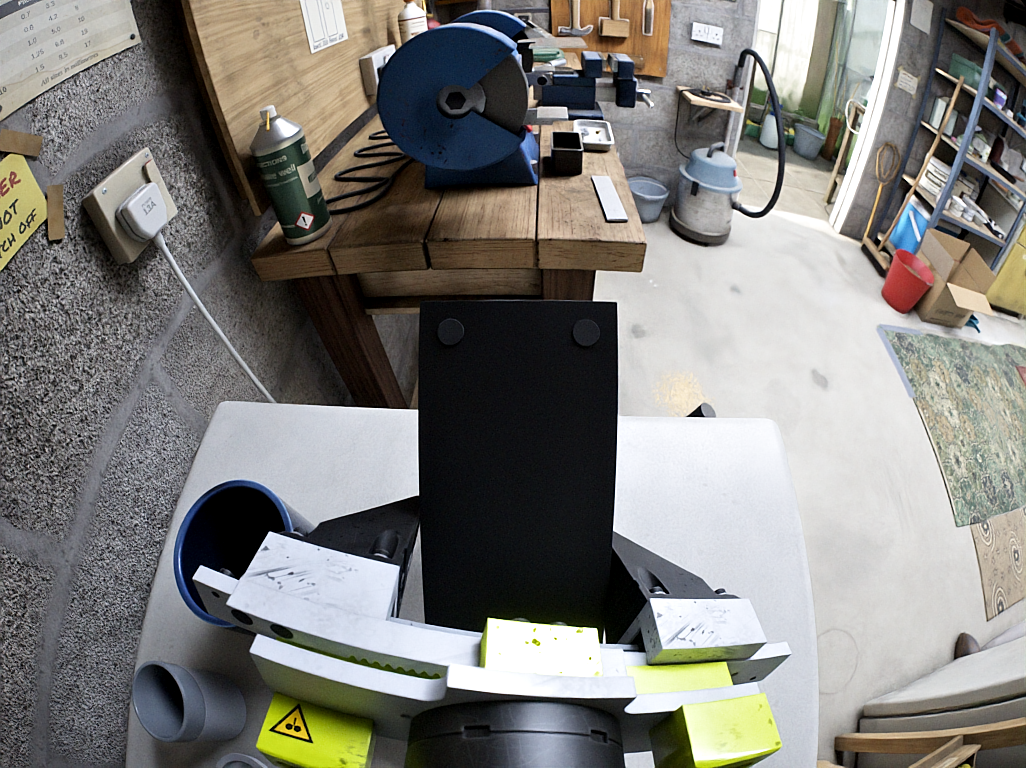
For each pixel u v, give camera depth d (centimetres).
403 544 13.4
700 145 178.9
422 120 38.9
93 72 18.2
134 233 27.6
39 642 15.6
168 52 26.5
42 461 20.7
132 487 32.0
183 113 32.7
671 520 28.8
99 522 26.9
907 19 80.7
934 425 116.7
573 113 69.0
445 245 46.7
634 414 134.0
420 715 8.4
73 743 14.0
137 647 27.9
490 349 15.7
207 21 25.7
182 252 38.5
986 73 57.5
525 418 15.6
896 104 122.7
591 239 44.6
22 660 12.9
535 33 144.7
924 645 70.8
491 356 15.7
